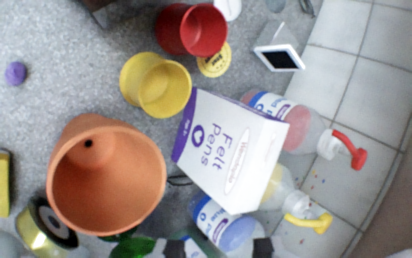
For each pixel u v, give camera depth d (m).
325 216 0.328
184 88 0.350
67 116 0.325
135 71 0.321
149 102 0.383
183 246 0.129
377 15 0.418
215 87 0.452
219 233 0.426
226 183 0.334
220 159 0.348
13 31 0.238
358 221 0.364
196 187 0.513
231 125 0.337
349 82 0.448
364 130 0.403
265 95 0.458
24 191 0.315
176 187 0.483
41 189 0.332
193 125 0.404
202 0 0.375
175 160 0.437
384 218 0.336
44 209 0.311
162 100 0.378
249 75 0.486
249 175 0.313
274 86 0.536
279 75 0.533
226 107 0.347
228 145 0.338
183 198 0.504
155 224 0.488
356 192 0.384
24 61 0.263
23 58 0.260
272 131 0.307
